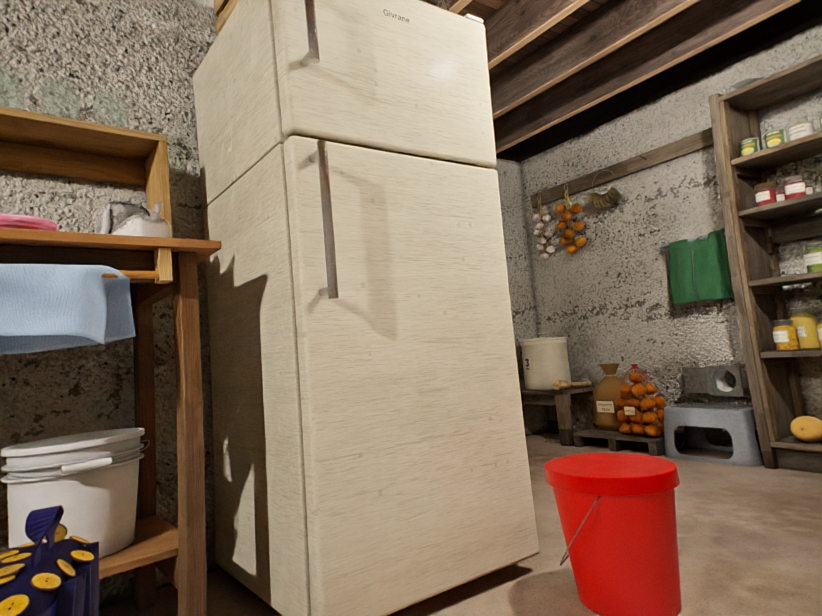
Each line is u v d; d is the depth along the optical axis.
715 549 1.581
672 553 1.233
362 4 1.389
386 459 1.258
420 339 1.356
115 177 1.676
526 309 3.786
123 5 1.790
